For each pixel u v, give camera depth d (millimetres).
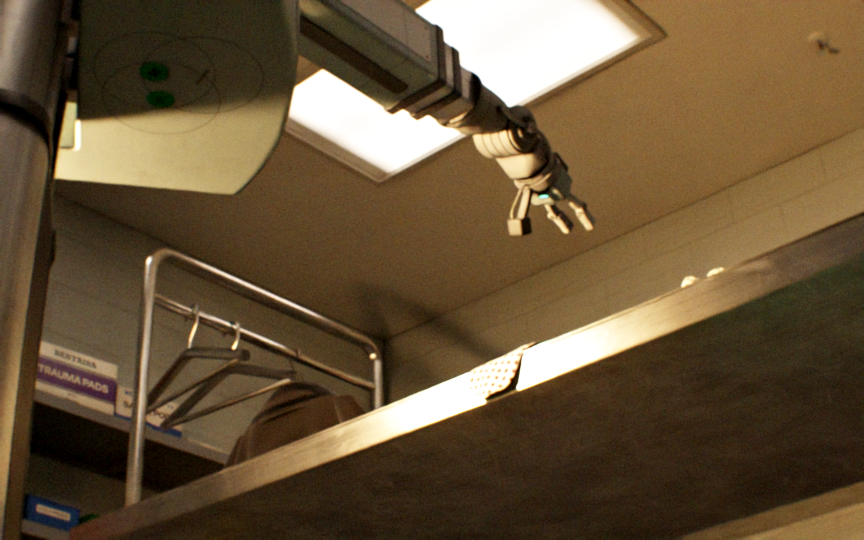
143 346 2567
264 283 5166
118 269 4609
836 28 3785
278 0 1128
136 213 4647
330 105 4088
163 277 4775
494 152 1655
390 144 4299
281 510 1742
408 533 1856
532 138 1643
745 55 3910
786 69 3976
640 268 4778
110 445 4035
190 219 4700
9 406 910
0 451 882
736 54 3905
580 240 4934
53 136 1203
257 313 5108
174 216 4676
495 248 4970
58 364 3804
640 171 4505
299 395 2804
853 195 4202
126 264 4649
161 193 4532
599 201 4680
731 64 3952
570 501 1747
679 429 1515
